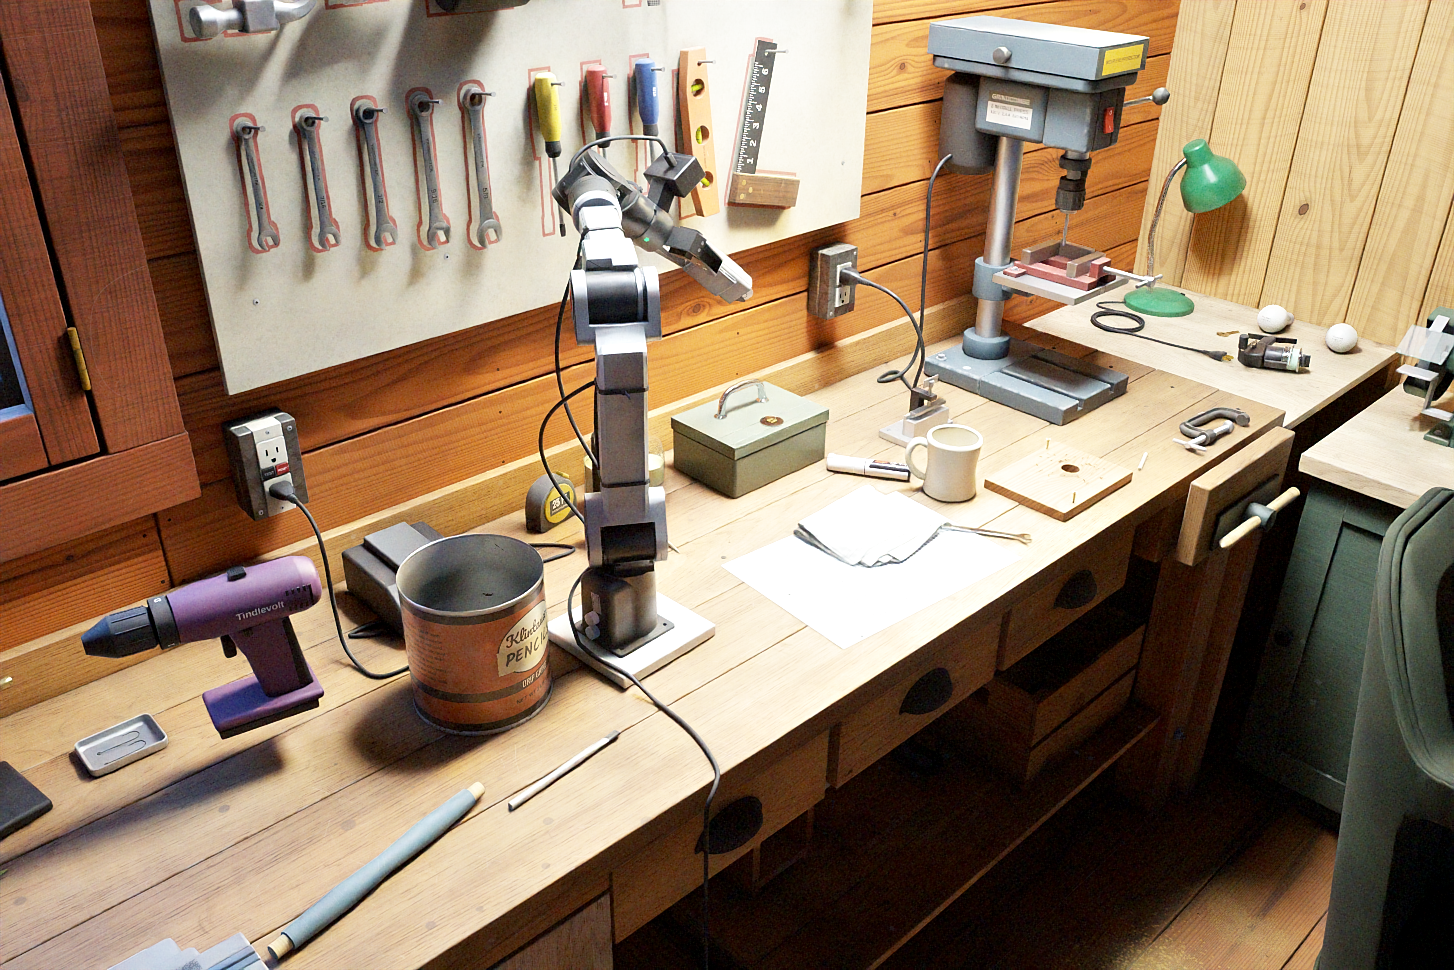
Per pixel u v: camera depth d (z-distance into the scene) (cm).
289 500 139.1
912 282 223.1
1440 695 134.1
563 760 126.8
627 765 126.2
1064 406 198.6
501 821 118.8
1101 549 179.8
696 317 187.0
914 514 168.9
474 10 134.3
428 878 112.2
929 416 193.2
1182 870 232.7
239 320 132.7
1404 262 237.9
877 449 191.6
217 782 123.1
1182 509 189.2
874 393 210.8
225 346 132.7
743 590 155.6
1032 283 198.0
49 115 113.9
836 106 186.9
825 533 164.4
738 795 134.5
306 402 145.8
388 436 155.7
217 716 119.8
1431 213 231.4
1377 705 137.5
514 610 124.8
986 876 231.0
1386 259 240.2
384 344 146.5
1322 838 240.5
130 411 129.4
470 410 163.3
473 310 153.8
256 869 112.9
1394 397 236.4
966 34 191.9
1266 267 258.9
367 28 130.8
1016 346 221.7
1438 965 158.5
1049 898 226.3
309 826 117.9
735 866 192.8
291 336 137.7
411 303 147.1
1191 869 233.0
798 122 182.3
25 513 125.6
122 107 119.7
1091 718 224.9
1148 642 231.2
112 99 118.8
